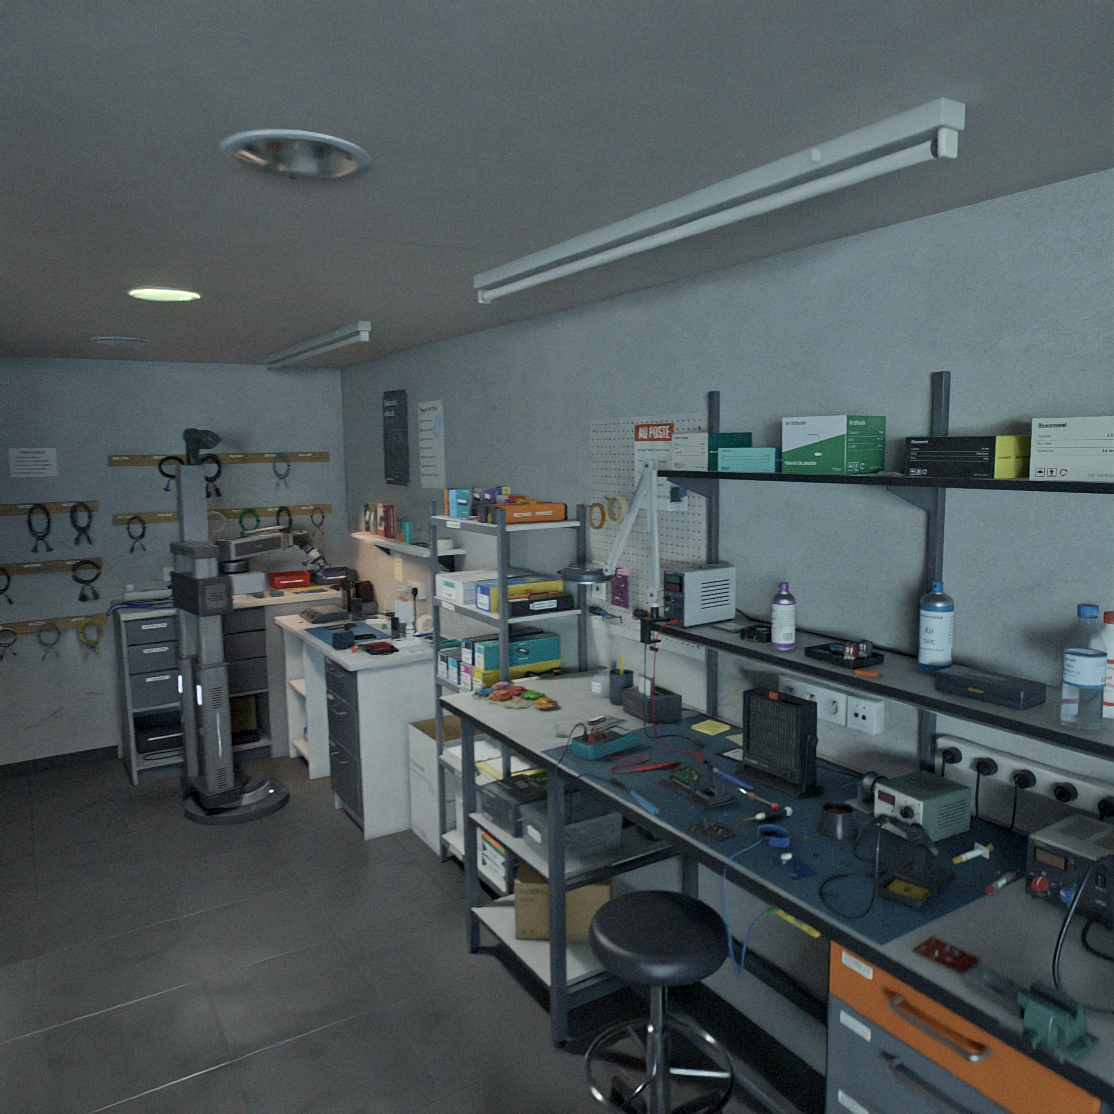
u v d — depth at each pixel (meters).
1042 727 1.499
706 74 1.154
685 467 2.370
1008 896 1.559
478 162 1.500
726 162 1.519
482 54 1.085
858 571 2.137
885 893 1.544
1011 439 1.633
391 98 1.218
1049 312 1.700
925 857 1.580
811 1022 2.390
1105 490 1.434
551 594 3.173
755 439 2.399
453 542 4.130
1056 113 1.312
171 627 4.503
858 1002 1.477
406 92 1.199
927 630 1.834
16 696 4.597
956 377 1.877
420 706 3.898
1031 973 1.335
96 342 3.918
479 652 3.192
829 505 2.198
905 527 2.014
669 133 1.373
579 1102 2.284
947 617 1.818
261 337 3.827
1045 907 1.521
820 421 1.958
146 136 1.352
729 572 2.403
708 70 1.142
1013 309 1.760
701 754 2.284
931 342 1.921
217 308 3.019
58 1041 2.550
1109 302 1.607
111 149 1.408
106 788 4.453
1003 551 1.817
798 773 1.999
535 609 3.071
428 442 4.278
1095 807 1.654
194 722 4.147
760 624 2.253
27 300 2.804
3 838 3.894
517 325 3.459
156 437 4.832
